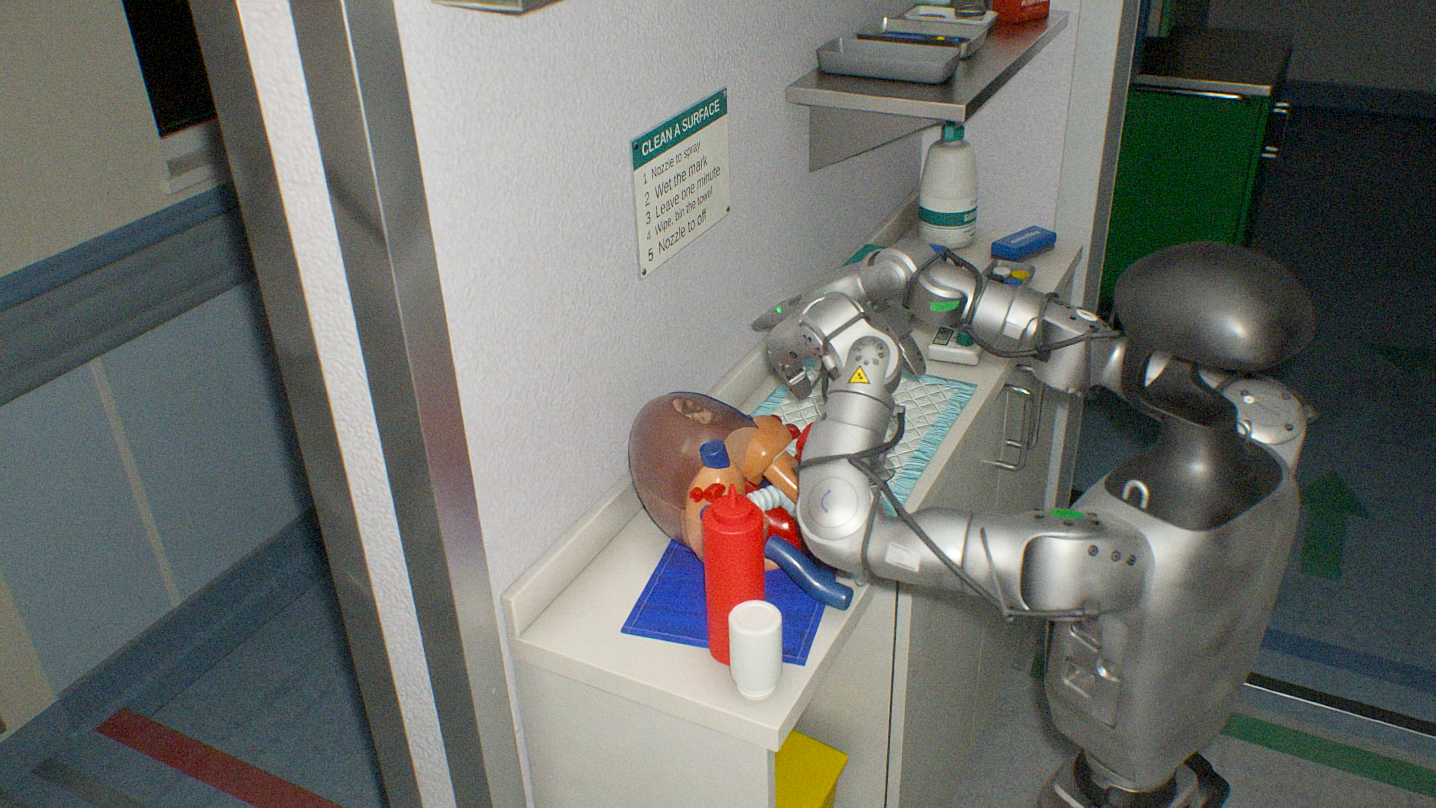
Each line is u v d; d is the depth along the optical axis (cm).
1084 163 194.6
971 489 163.1
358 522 111.0
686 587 124.2
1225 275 87.4
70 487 220.2
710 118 134.0
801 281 169.9
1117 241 341.5
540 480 118.8
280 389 261.6
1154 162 326.4
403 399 99.5
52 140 203.0
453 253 99.3
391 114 89.1
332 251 95.2
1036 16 176.2
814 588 118.4
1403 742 220.4
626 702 115.4
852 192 180.8
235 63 90.1
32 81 197.8
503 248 105.3
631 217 123.9
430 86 92.5
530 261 109.4
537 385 114.8
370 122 87.3
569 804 128.4
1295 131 518.3
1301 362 343.7
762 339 161.0
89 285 212.6
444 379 101.5
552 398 117.6
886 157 191.4
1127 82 200.5
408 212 93.0
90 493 224.3
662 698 112.2
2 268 199.9
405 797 131.1
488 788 122.2
